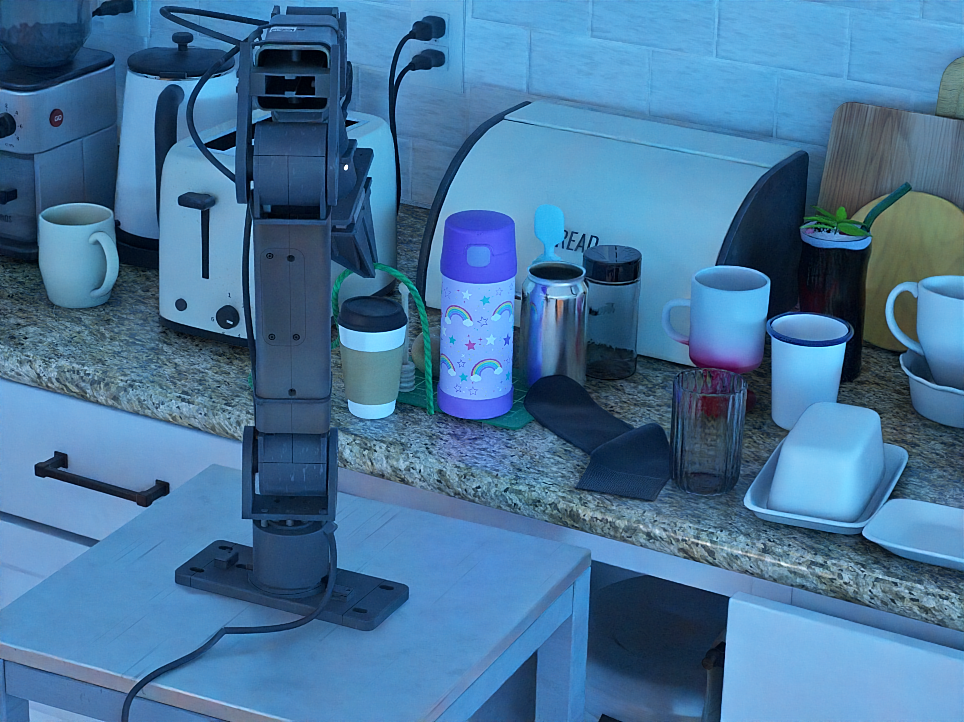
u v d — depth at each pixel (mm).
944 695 2051
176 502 2252
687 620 2588
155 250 2744
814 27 2651
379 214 2621
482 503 2267
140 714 1960
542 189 2602
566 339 2391
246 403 2397
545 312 2381
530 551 2177
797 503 2166
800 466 2162
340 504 2257
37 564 2601
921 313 2397
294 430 2029
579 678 2216
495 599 2090
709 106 2743
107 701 1971
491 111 2886
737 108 2727
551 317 2381
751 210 2517
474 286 2314
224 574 2098
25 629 2019
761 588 2187
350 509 2248
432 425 2358
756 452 2318
